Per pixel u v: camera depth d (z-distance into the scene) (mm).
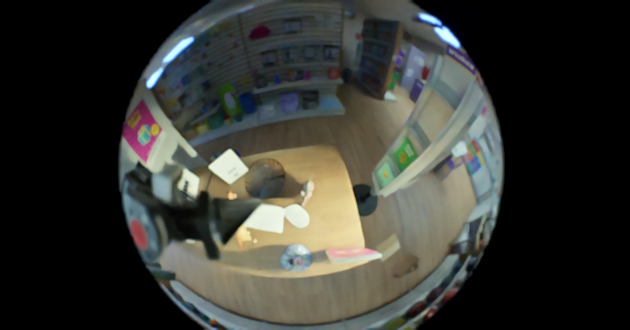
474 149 991
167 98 947
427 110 314
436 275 450
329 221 449
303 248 373
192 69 892
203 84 1216
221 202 140
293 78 1636
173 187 70
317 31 1053
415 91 2448
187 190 427
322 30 1037
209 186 526
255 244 399
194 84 1180
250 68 1474
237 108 1834
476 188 907
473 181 1087
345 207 474
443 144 271
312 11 694
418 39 1370
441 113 242
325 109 2023
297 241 412
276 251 390
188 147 692
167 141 427
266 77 1689
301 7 603
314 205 484
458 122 168
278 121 2079
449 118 208
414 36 1418
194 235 89
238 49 1048
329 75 1656
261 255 377
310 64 1613
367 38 1739
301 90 2082
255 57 1293
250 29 794
